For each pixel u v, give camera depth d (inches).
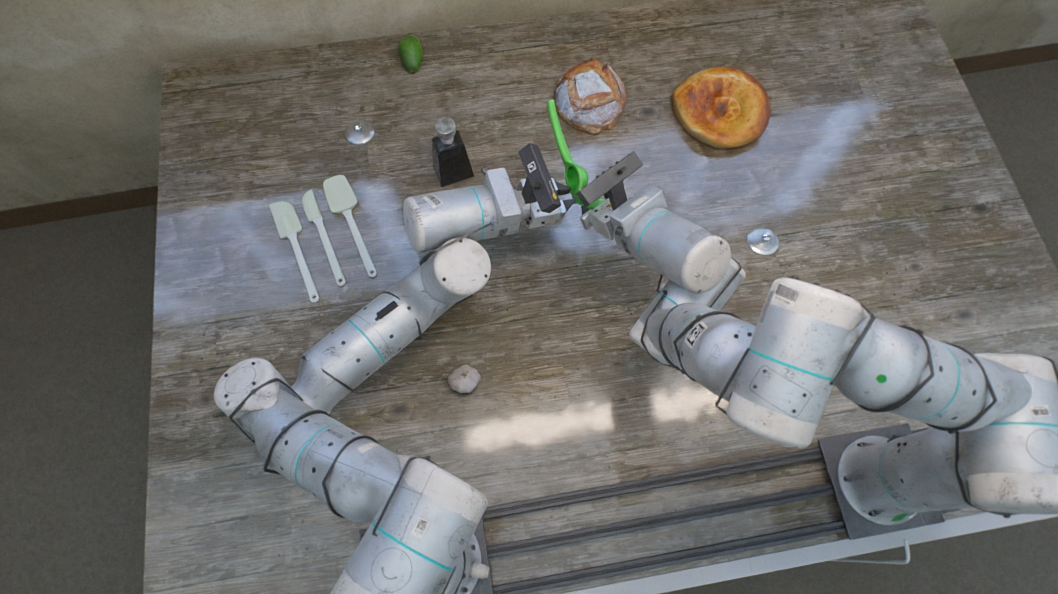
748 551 47.80
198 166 58.58
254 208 57.17
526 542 47.03
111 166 79.43
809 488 48.68
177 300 54.02
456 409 51.17
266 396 39.51
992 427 34.52
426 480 32.25
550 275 55.35
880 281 55.62
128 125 73.56
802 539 47.40
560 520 48.36
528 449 50.16
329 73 62.44
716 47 64.28
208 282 54.63
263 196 57.60
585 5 70.46
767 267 55.92
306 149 59.39
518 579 46.89
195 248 55.72
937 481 38.47
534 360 52.68
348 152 59.35
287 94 61.50
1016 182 91.61
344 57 63.14
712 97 60.97
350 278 54.96
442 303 48.86
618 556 47.54
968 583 72.99
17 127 70.53
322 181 58.23
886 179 59.22
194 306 53.86
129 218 87.46
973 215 58.04
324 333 53.21
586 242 56.50
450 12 67.66
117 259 85.32
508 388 51.83
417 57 61.40
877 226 57.50
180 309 53.75
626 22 65.22
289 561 47.08
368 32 67.96
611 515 48.54
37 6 57.75
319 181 58.23
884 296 55.14
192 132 59.84
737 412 29.89
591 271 55.54
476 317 53.90
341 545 47.51
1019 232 57.51
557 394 51.72
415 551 31.03
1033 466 32.96
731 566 47.53
